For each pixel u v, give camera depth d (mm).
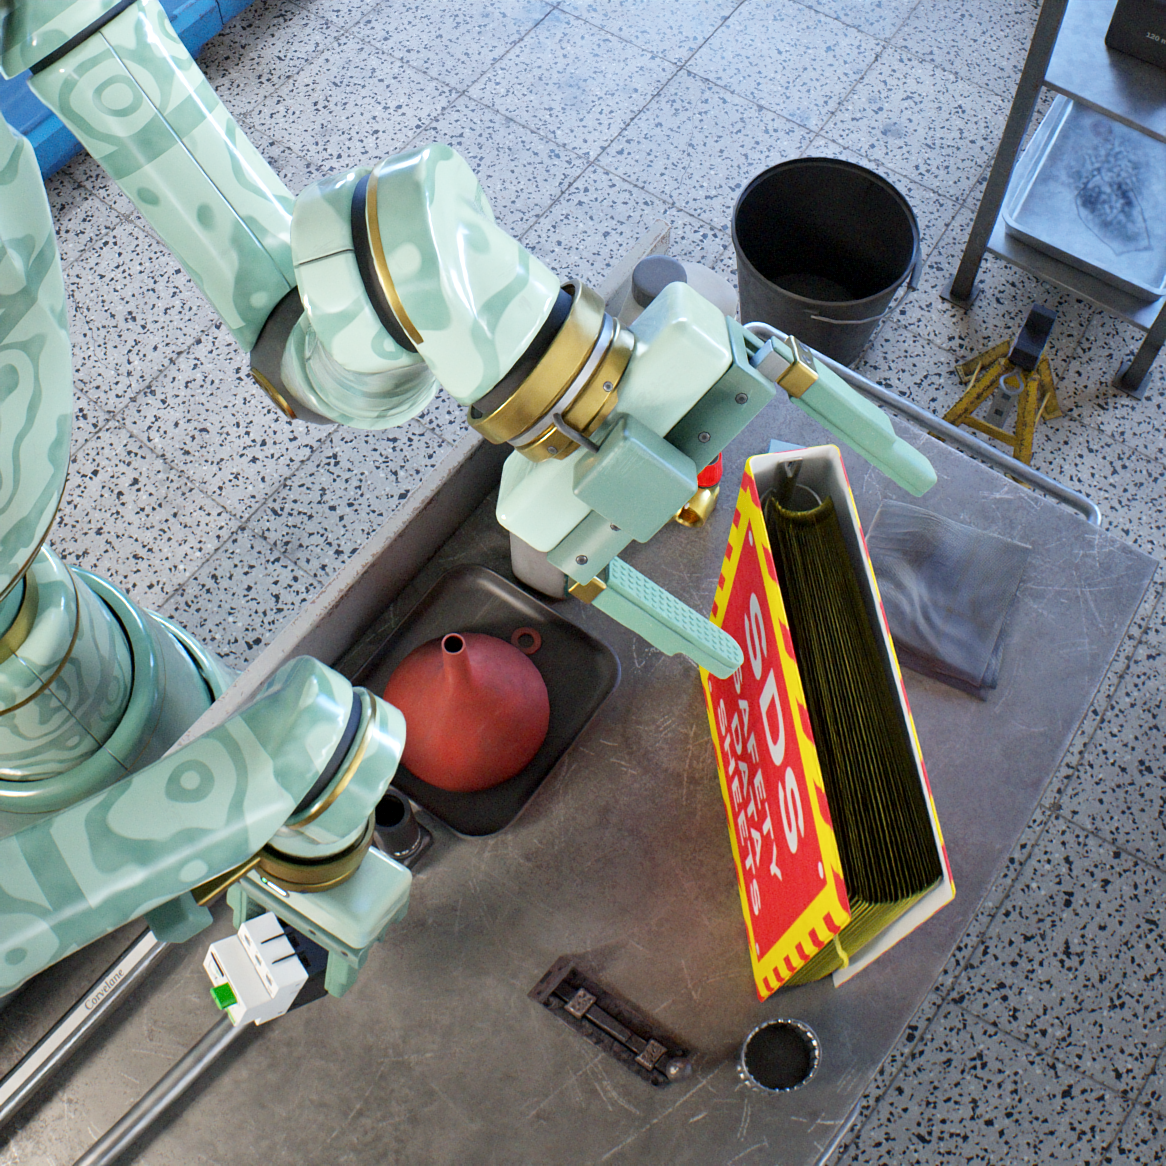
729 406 487
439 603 978
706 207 2358
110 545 1935
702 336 484
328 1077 733
